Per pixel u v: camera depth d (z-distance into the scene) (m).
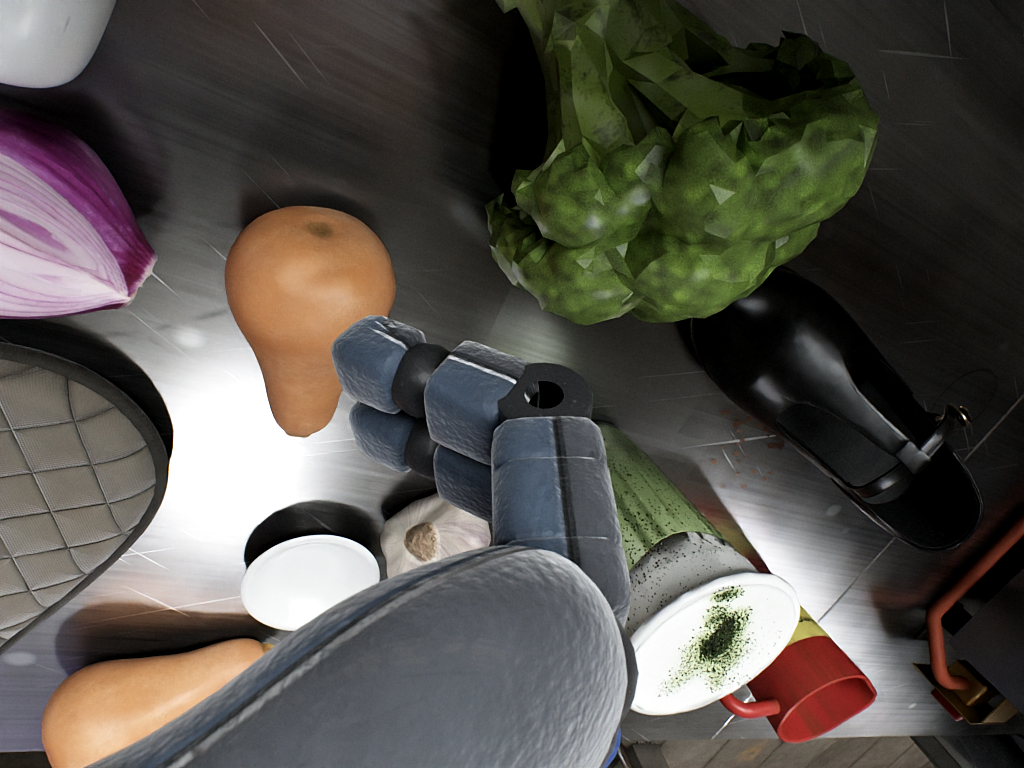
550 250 0.215
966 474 0.388
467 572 0.056
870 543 0.561
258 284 0.228
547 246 0.219
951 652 0.745
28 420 0.261
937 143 0.354
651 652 0.266
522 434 0.097
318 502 0.361
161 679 0.356
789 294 0.341
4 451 0.265
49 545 0.294
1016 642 0.599
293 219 0.238
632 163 0.183
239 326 0.247
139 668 0.357
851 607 0.614
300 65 0.247
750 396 0.367
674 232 0.189
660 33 0.203
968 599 0.682
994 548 0.617
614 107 0.200
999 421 0.520
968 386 0.481
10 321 0.265
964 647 0.634
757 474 0.463
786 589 0.272
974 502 0.398
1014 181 0.386
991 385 0.489
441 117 0.272
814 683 0.454
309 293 0.229
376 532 0.385
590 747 0.060
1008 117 0.359
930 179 0.366
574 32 0.197
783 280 0.341
